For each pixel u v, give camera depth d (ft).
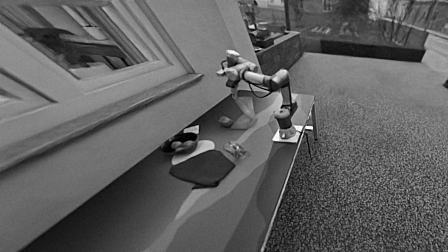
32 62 1.791
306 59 15.329
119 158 2.427
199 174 2.362
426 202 4.601
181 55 3.283
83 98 2.162
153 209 1.978
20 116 1.745
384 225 4.008
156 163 2.499
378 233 3.851
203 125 3.309
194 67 3.535
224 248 1.734
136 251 1.652
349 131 6.944
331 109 8.295
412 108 9.160
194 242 1.753
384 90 10.911
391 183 5.012
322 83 10.955
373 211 4.264
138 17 2.669
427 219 4.218
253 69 2.622
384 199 4.564
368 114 8.215
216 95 4.209
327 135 6.602
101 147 2.234
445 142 6.908
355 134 6.814
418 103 9.750
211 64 3.981
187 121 3.463
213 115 3.610
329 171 5.173
